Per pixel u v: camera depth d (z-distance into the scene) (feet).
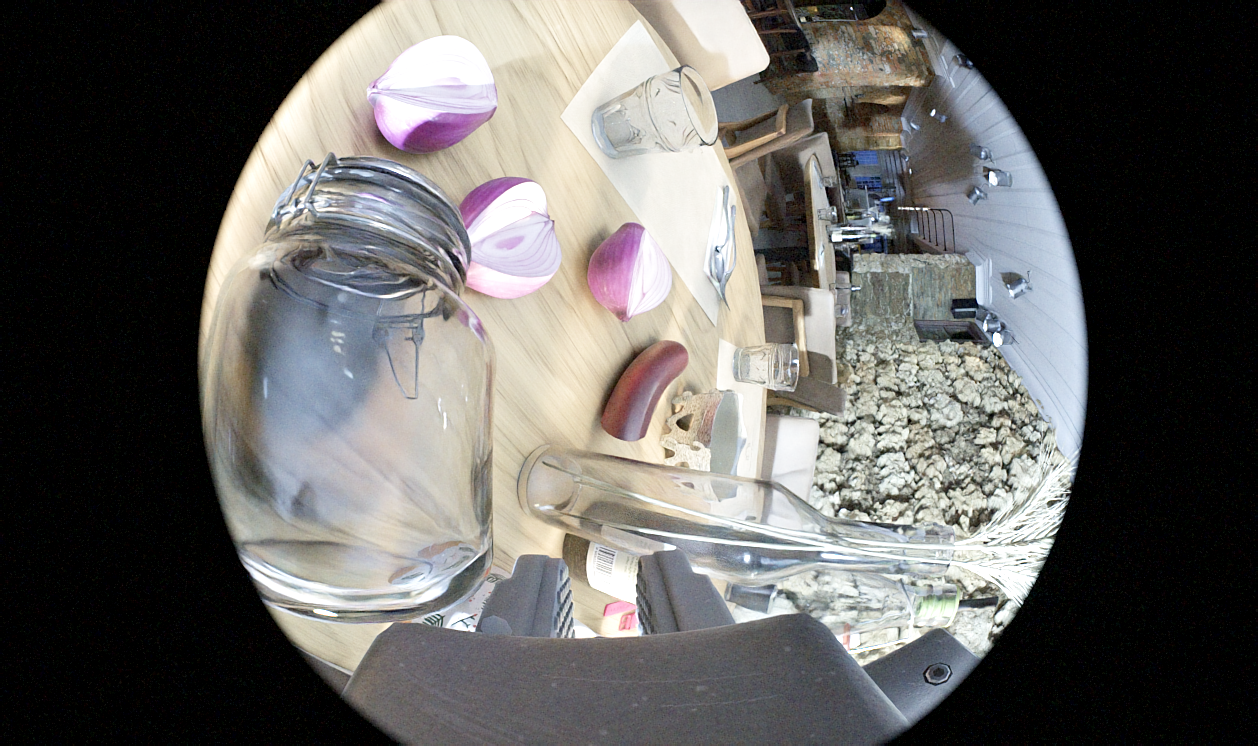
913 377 9.182
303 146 0.394
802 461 3.290
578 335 1.060
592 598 1.119
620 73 1.160
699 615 0.190
